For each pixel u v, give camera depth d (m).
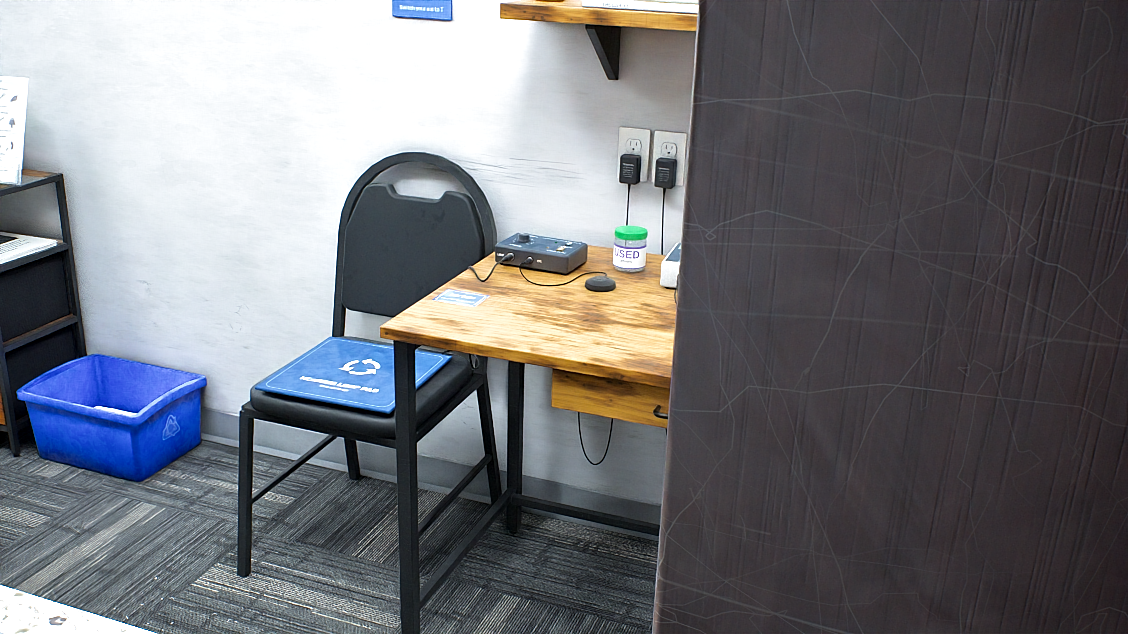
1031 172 0.145
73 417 2.807
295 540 2.586
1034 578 0.164
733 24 0.151
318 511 2.715
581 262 2.256
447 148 2.503
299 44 2.551
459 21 2.391
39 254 2.890
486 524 2.445
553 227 2.473
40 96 2.880
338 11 2.487
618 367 1.763
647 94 2.295
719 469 0.175
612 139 2.355
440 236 2.497
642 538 2.647
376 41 2.478
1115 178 0.142
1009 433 0.158
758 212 0.159
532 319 1.960
